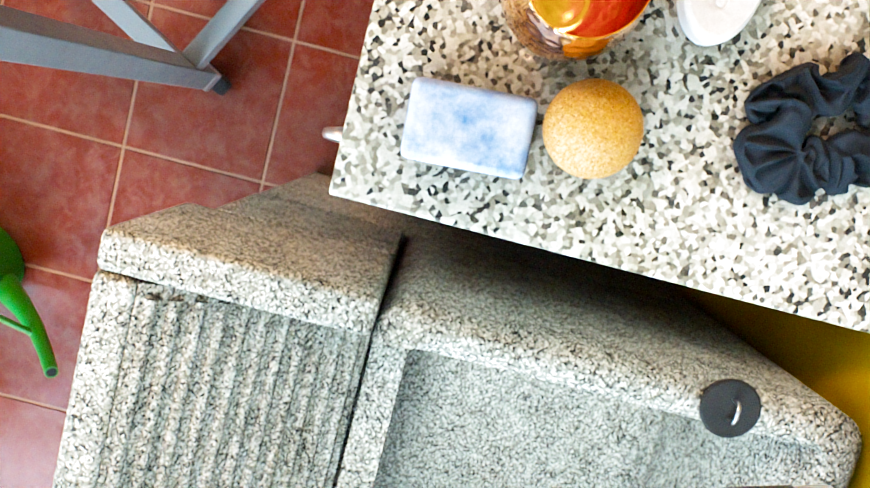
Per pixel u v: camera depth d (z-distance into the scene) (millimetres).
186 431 704
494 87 579
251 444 749
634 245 594
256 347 721
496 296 756
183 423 700
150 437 678
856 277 595
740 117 579
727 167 585
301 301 634
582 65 575
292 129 1467
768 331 898
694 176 586
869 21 568
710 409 632
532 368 641
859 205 588
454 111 544
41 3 1440
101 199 1491
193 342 679
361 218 1035
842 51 572
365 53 576
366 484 826
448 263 868
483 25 572
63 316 1525
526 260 1045
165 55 1145
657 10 569
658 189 588
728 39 544
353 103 581
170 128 1470
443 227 1159
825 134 580
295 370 753
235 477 750
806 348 808
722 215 590
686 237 593
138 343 650
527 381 1014
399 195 591
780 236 592
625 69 575
